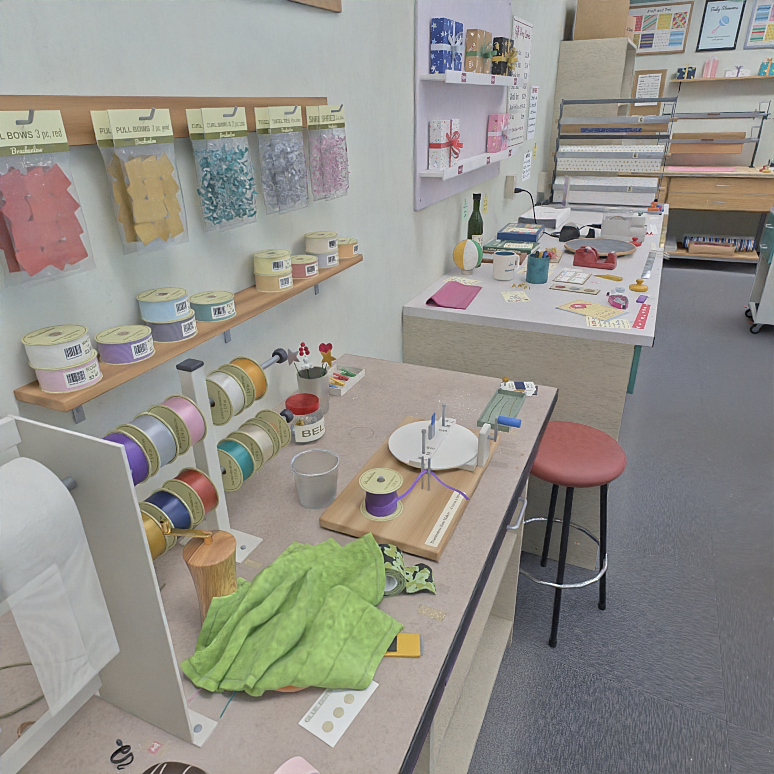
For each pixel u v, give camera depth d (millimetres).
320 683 687
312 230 1396
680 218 6053
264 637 732
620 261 2478
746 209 5306
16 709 688
